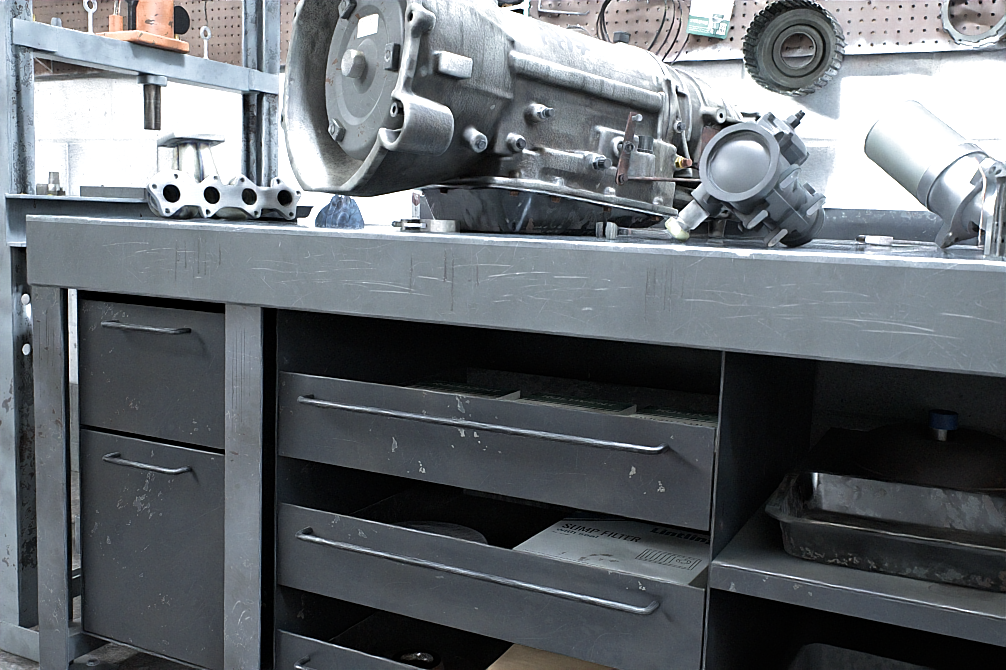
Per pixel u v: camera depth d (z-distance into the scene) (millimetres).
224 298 1616
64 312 1891
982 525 1463
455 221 1640
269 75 2537
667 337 1285
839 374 2244
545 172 1654
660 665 1370
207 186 1866
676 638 1356
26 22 1905
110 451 1820
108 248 1724
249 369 1613
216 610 1737
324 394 1589
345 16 1678
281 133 2886
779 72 2212
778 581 1274
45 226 1791
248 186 1928
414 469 1524
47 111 3313
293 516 1640
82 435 1850
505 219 1678
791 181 1330
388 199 2162
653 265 1285
